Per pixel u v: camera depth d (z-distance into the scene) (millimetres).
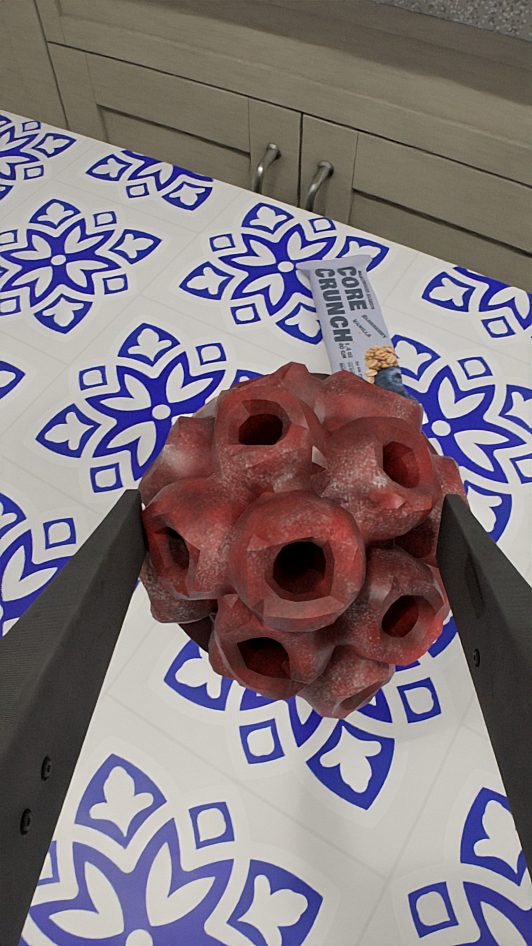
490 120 590
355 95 639
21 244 537
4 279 515
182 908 290
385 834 304
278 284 500
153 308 491
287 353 463
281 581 148
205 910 289
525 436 420
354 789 315
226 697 340
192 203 557
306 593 139
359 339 448
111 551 133
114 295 500
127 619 364
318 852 300
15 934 83
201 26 679
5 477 416
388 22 564
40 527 396
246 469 146
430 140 632
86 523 397
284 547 161
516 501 395
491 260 708
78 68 814
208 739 329
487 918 283
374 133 660
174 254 523
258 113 720
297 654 148
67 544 390
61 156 604
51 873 298
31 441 430
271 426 161
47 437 431
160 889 294
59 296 502
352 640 153
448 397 438
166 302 494
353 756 323
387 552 155
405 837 302
